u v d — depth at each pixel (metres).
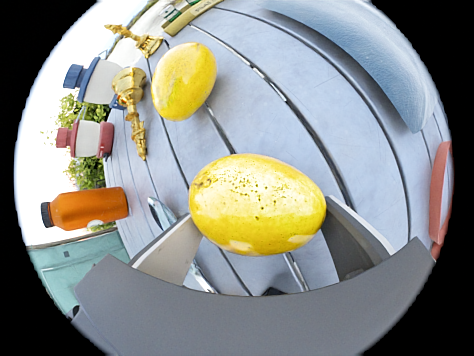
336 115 0.075
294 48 0.080
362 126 0.066
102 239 0.873
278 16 0.077
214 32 0.116
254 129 0.105
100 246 0.807
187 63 0.072
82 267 0.477
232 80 0.110
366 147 0.066
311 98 0.083
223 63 0.113
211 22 0.117
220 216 0.053
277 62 0.090
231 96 0.111
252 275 0.111
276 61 0.090
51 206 0.065
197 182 0.067
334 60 0.066
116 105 0.191
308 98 0.084
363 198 0.069
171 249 0.057
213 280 0.134
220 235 0.054
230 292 0.125
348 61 0.060
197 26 0.130
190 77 0.079
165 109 0.090
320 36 0.065
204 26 0.123
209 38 0.120
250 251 0.053
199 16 0.128
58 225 0.071
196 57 0.073
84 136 0.179
